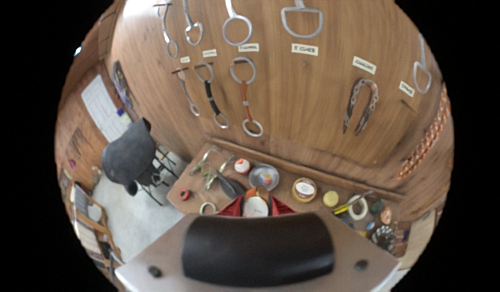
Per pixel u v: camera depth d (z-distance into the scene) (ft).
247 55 0.869
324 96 0.842
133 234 2.978
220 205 1.606
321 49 0.593
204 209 1.572
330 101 0.844
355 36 0.386
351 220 1.170
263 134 1.632
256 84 1.058
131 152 2.609
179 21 0.708
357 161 1.161
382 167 0.975
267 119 1.321
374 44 0.333
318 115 0.994
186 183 1.872
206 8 0.573
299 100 0.984
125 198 4.315
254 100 1.208
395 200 1.002
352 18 0.296
